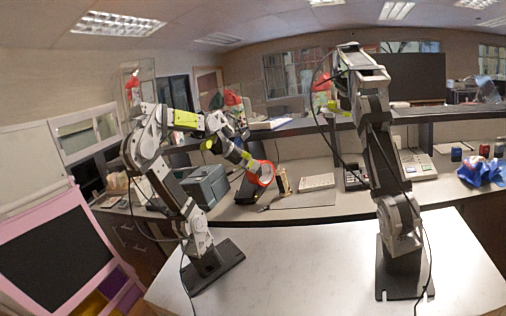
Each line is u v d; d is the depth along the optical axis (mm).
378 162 436
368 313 340
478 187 734
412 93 2758
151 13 983
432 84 2754
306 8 2731
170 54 2322
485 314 310
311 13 3015
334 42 4646
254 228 584
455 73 5316
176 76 2606
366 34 4684
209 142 480
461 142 1180
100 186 933
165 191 293
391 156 448
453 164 938
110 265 364
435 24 4429
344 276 431
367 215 650
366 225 604
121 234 535
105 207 481
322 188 791
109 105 913
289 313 328
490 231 781
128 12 691
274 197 740
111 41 828
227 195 756
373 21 4053
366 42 4755
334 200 715
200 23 1943
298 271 439
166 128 293
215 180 701
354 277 428
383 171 434
